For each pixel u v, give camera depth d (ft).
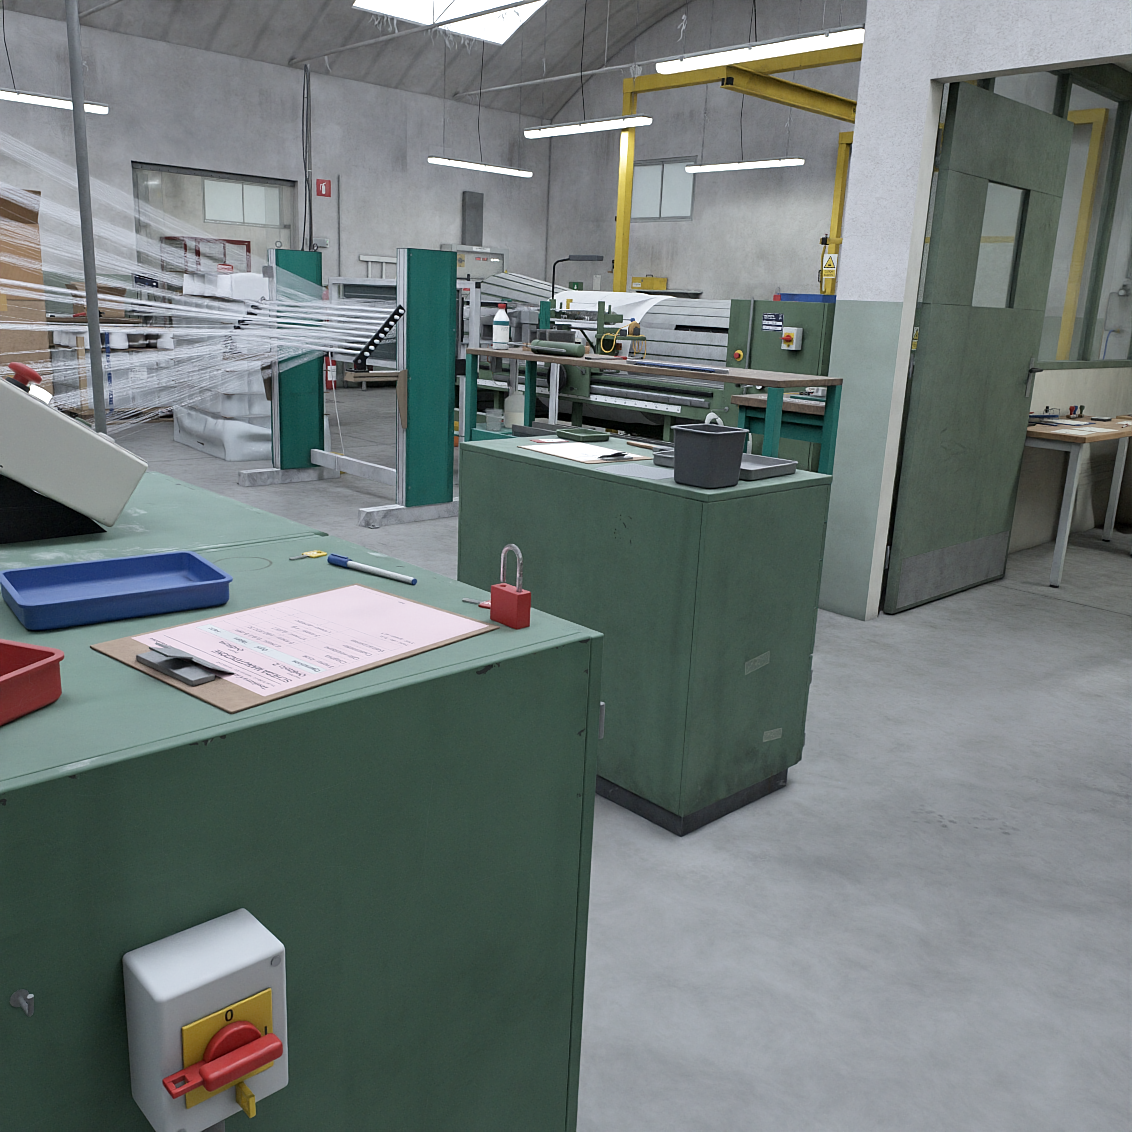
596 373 25.077
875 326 13.474
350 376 17.661
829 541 14.430
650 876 7.647
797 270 40.463
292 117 40.338
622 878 7.604
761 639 8.369
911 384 15.025
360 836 2.986
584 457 8.892
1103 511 21.572
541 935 3.641
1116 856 8.237
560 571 8.783
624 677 8.394
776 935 6.997
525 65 44.563
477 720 3.210
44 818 2.344
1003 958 6.858
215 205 61.348
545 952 3.676
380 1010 3.184
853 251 13.555
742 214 41.963
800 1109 5.485
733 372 12.421
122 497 4.469
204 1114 2.536
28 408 4.138
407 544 17.359
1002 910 7.414
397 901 3.138
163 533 4.628
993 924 7.237
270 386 21.933
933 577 15.111
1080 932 7.189
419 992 3.284
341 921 3.004
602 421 30.867
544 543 8.884
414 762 3.069
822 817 8.654
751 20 36.574
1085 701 11.574
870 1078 5.730
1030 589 16.276
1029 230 14.913
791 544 8.380
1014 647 13.365
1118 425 17.709
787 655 8.691
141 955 2.533
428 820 3.156
